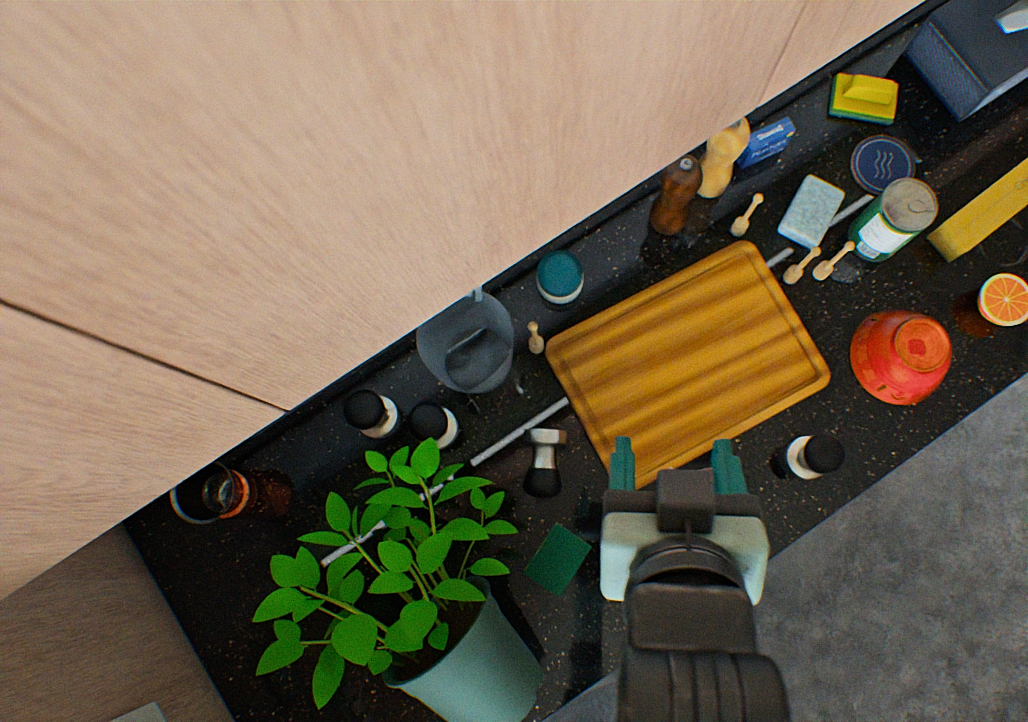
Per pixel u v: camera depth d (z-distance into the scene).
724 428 0.954
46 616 0.728
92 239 0.229
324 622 0.935
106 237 0.232
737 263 0.986
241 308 0.324
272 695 0.921
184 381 0.351
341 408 0.978
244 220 0.269
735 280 0.982
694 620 0.348
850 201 1.017
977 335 0.986
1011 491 1.843
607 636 0.929
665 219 0.967
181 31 0.184
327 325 0.395
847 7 0.441
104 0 0.165
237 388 0.395
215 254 0.276
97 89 0.184
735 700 0.293
